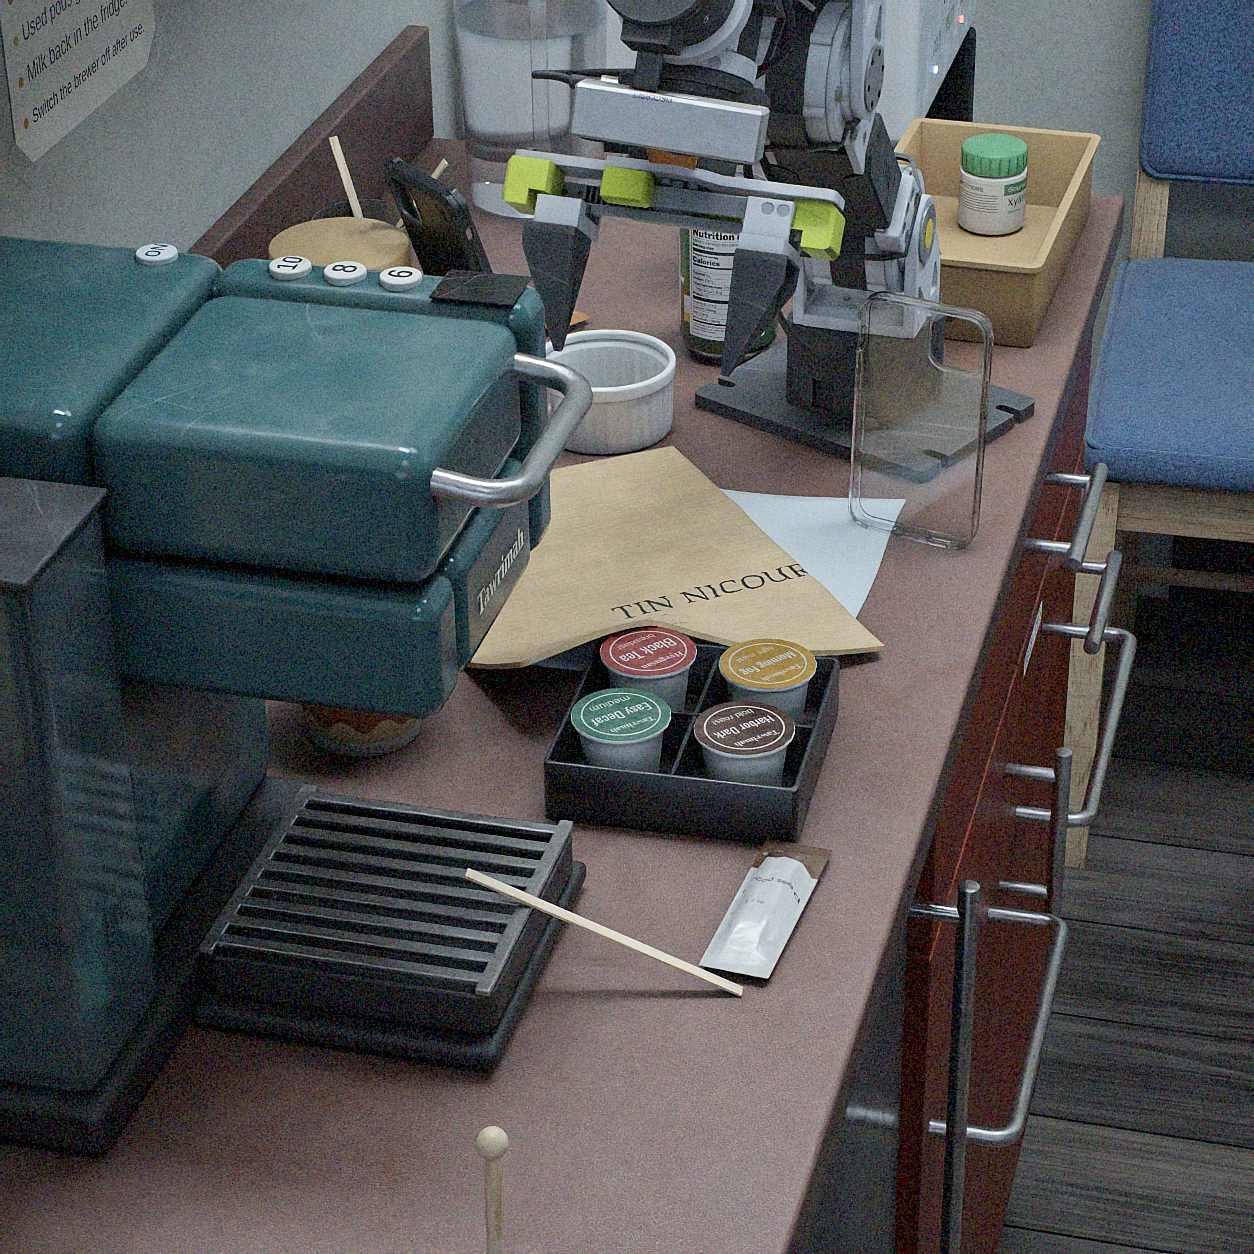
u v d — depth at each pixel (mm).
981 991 2044
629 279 2097
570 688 1628
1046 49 3204
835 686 1574
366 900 1386
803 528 1777
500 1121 1317
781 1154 1295
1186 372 2910
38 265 1347
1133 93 3204
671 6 1386
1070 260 2113
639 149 1459
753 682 1540
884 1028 1647
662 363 1894
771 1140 1303
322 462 1192
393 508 1192
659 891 1464
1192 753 3211
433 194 1834
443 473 1194
